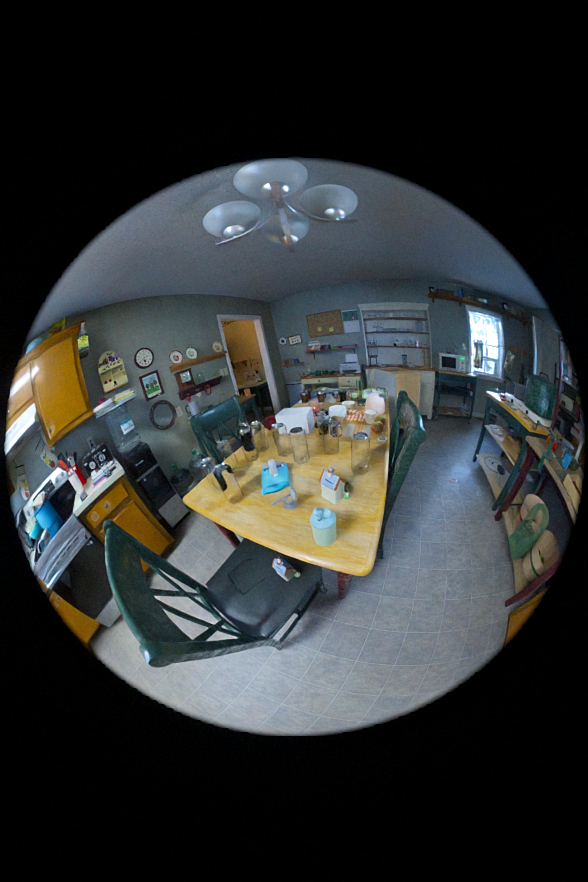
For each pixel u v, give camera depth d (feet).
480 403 6.967
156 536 3.580
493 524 2.551
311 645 1.904
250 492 2.414
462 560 2.349
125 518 2.837
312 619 2.412
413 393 6.418
